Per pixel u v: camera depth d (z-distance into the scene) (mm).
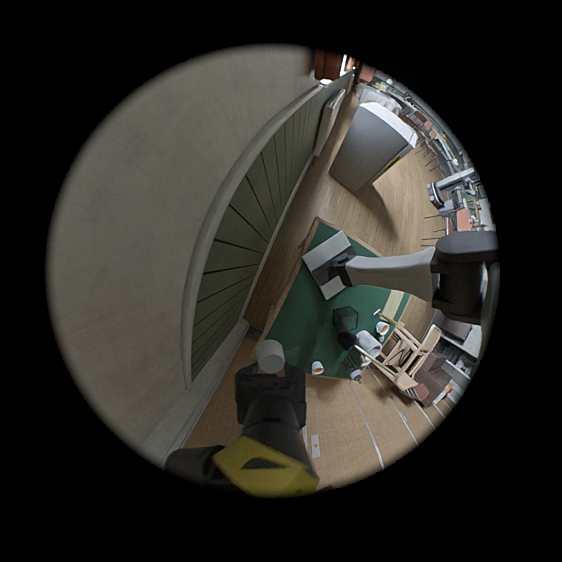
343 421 297
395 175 785
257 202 388
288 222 1079
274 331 465
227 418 274
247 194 297
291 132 268
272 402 75
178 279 195
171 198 110
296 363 474
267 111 120
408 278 91
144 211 80
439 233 710
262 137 165
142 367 101
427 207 719
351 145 465
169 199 107
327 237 402
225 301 523
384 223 938
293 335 458
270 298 1177
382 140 248
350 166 665
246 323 1182
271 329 465
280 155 327
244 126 122
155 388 123
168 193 101
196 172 121
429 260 57
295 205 1051
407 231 883
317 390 608
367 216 964
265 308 1195
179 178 102
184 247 182
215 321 482
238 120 100
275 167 354
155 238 114
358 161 557
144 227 90
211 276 319
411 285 88
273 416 52
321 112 337
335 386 657
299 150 475
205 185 155
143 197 69
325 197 1004
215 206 195
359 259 225
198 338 353
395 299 377
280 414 55
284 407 68
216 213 198
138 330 106
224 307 541
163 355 174
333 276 390
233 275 499
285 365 167
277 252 1121
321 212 1029
